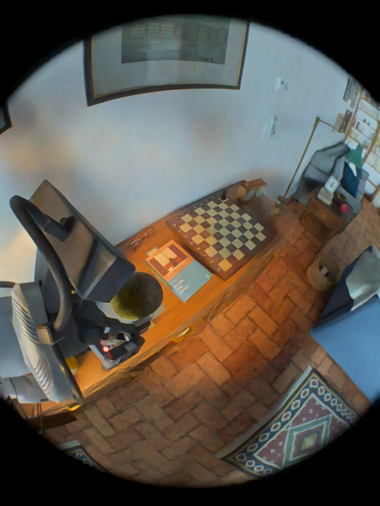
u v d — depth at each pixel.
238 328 1.370
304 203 2.155
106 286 0.097
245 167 1.020
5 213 0.339
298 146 1.311
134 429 0.875
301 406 0.971
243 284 1.014
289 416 0.933
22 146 0.274
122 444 0.777
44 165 0.356
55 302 0.131
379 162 2.116
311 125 1.190
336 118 1.496
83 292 0.087
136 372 0.829
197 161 0.743
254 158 1.011
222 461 0.732
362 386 0.855
